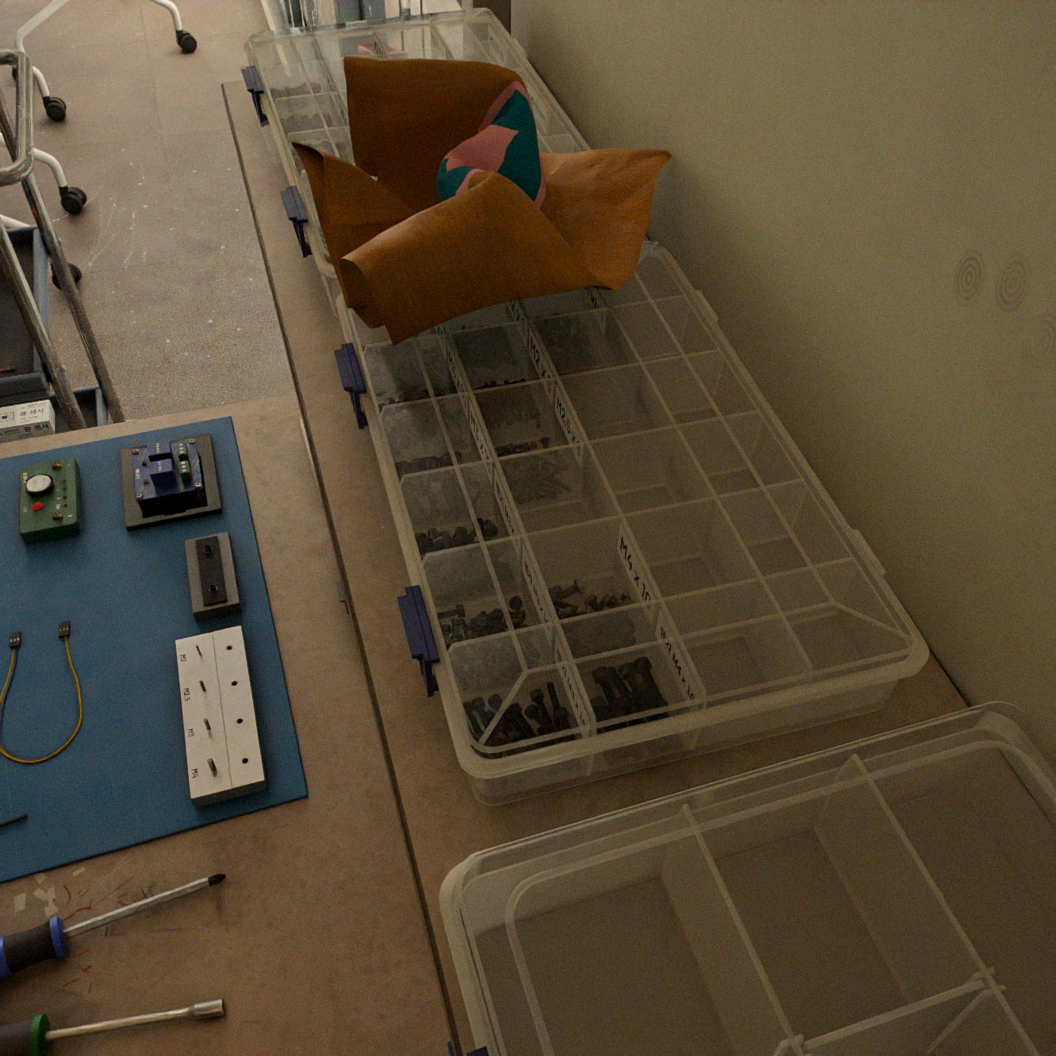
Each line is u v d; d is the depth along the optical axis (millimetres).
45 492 907
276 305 583
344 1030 640
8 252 1283
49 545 889
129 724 775
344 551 462
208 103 2965
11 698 788
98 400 1843
